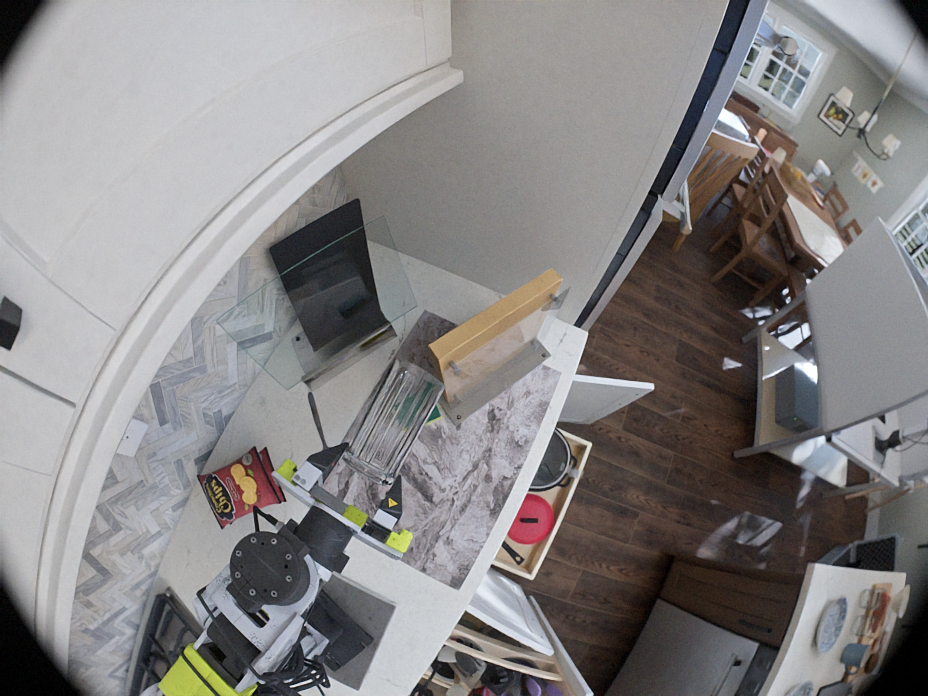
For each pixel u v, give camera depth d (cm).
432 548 44.9
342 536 23.5
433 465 52.4
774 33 13.8
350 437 54.3
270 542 15.6
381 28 17.9
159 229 11.1
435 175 50.0
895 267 42.3
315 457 29.5
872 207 142.9
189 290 14.5
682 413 144.2
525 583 106.9
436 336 65.0
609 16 18.8
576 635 91.4
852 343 65.2
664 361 159.8
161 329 13.1
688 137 28.0
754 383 150.5
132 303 10.7
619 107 27.0
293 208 52.1
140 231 10.0
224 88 11.1
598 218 41.7
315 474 27.1
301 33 13.1
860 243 64.7
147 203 9.8
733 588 56.2
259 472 43.7
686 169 31.2
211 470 48.2
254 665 10.3
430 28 22.3
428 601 40.0
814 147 216.1
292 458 51.6
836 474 91.6
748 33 13.4
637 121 27.2
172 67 7.4
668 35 17.4
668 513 118.5
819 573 29.1
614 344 165.2
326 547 21.7
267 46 11.7
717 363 158.4
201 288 15.4
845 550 66.2
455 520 47.6
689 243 209.4
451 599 40.3
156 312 13.4
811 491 107.6
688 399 148.0
